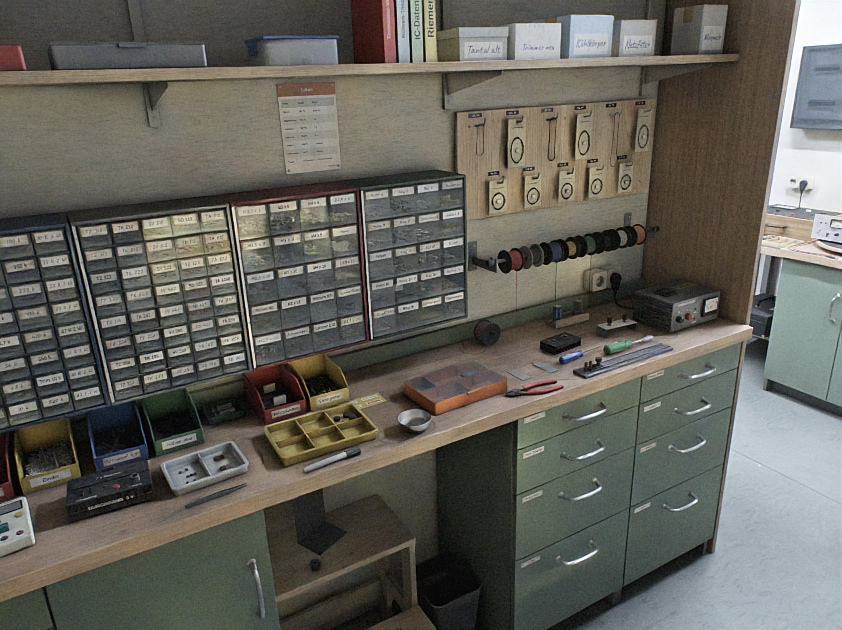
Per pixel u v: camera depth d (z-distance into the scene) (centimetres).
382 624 177.5
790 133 377.1
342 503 194.1
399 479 202.8
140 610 123.6
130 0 129.5
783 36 173.7
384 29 133.5
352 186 153.5
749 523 246.8
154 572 122.8
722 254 202.9
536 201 192.5
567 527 184.0
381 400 161.7
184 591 127.2
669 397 191.0
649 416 188.7
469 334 198.0
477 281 196.0
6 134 126.5
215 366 146.0
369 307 161.8
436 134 174.4
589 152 198.0
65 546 114.4
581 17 157.3
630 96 205.8
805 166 373.5
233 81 144.6
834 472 275.7
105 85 132.5
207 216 135.7
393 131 167.7
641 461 193.1
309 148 157.4
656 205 221.2
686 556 231.3
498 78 179.2
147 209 133.9
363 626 207.0
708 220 204.8
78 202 136.0
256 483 130.1
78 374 131.8
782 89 176.9
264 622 139.3
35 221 125.7
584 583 196.2
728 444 216.2
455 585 204.7
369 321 163.1
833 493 262.3
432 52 140.4
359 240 155.4
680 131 207.1
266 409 155.3
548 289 211.9
